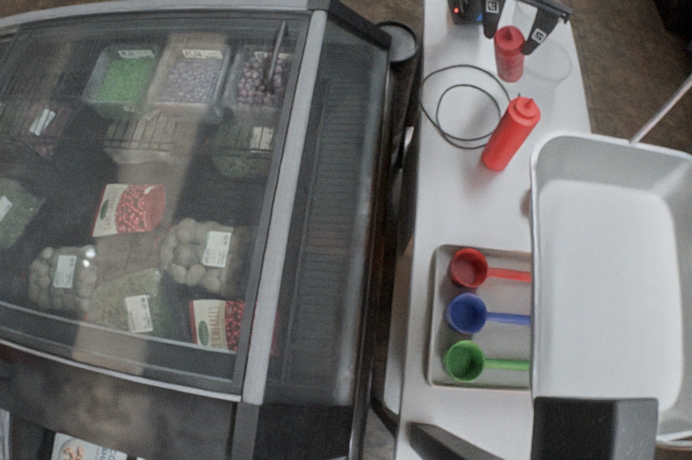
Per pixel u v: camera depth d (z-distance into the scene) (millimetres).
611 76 1939
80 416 674
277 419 675
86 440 659
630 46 2019
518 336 678
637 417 200
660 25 2097
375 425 1435
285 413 694
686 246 476
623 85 1922
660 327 458
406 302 1261
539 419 296
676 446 295
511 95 839
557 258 490
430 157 791
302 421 732
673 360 443
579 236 499
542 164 489
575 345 455
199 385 669
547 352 454
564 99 838
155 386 697
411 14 2054
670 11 1992
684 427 359
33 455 885
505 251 709
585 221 506
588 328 461
